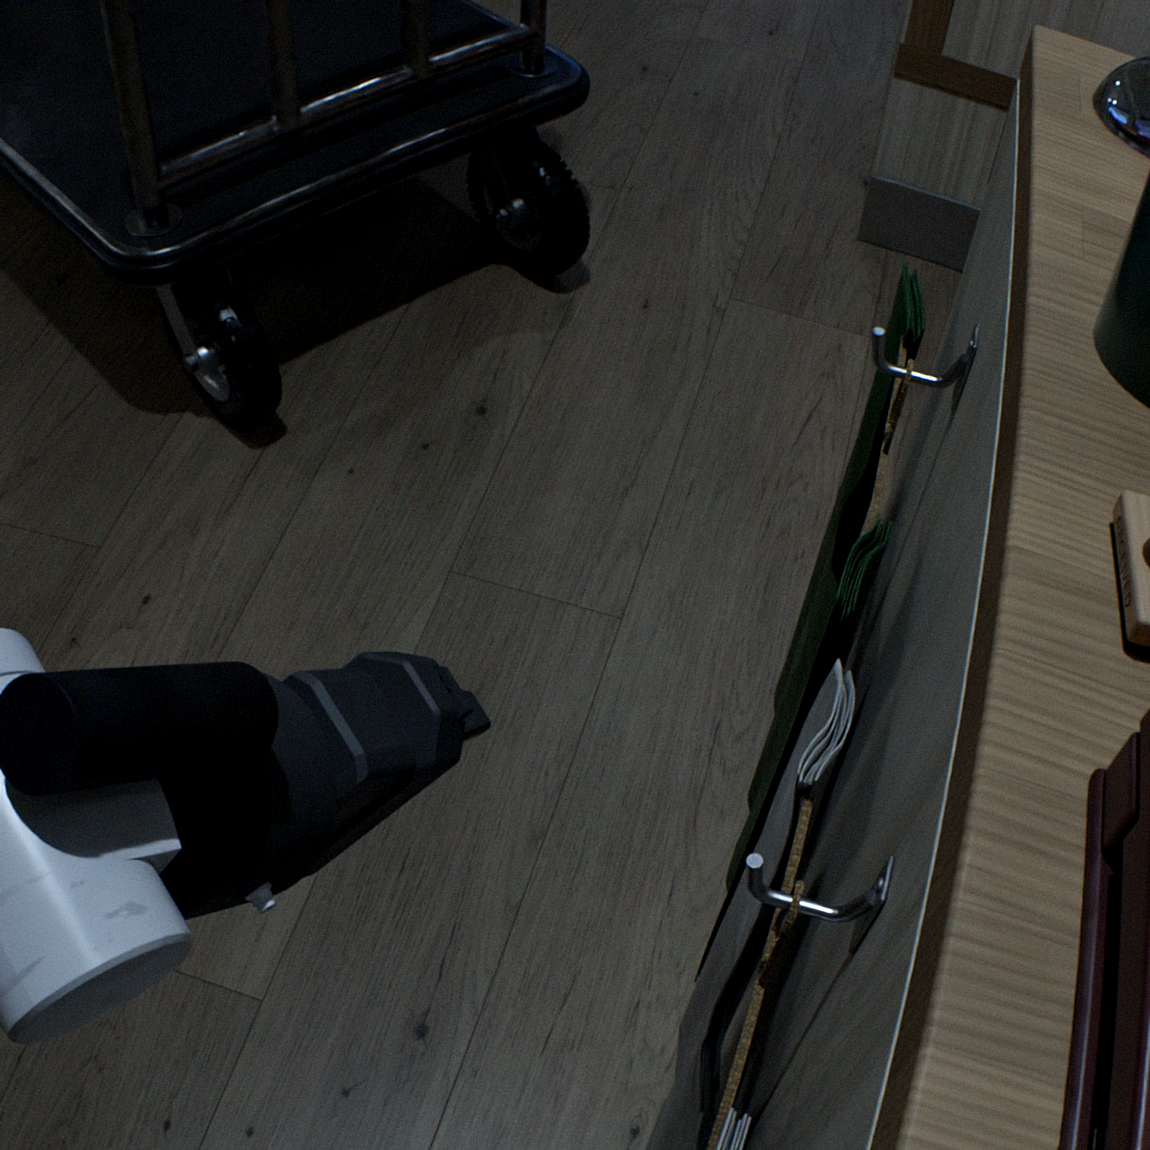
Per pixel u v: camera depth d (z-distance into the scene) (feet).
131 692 1.332
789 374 5.541
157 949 1.371
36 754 1.288
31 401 5.626
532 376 5.559
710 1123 1.968
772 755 3.007
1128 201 1.612
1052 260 1.541
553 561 5.113
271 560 5.165
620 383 5.529
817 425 5.403
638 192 6.138
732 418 5.426
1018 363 1.480
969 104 5.089
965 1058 1.088
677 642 4.932
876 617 2.536
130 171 4.481
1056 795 1.194
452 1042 4.298
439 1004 4.356
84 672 1.317
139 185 4.515
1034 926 1.137
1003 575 1.313
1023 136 1.771
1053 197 1.607
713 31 6.899
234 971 4.432
